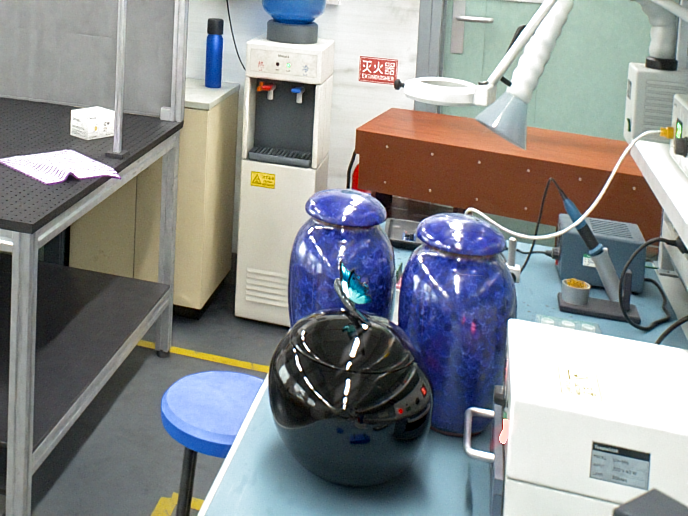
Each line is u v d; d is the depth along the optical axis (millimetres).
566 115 4027
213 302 4164
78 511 2692
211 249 4015
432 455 1361
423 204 3958
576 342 1262
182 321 3957
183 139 3874
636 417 1076
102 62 3701
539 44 1997
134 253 3986
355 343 1242
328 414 1206
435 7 4012
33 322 2438
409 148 3468
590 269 2017
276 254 3918
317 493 1257
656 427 1063
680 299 1999
